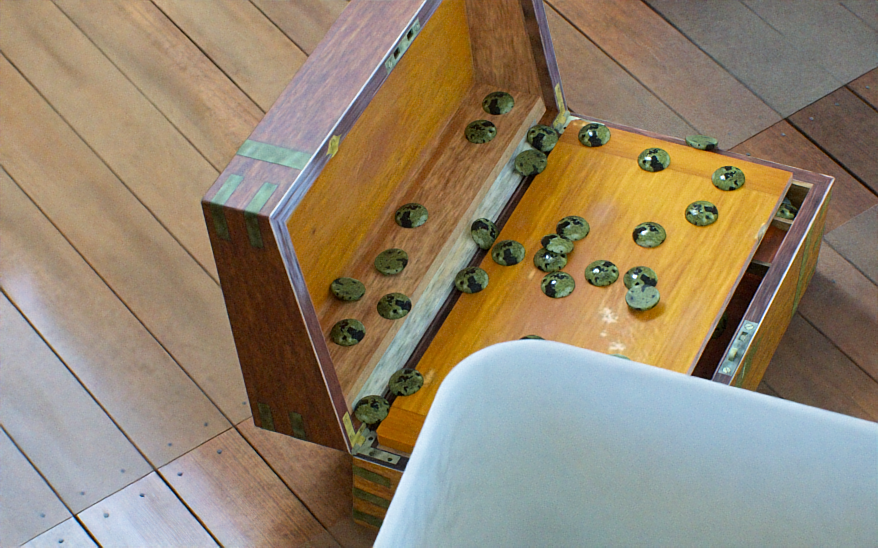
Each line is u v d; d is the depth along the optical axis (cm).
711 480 162.6
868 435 155.2
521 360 159.4
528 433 164.5
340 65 199.2
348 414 202.5
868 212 236.8
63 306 226.3
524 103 228.7
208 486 212.9
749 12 255.7
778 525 163.7
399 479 203.2
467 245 218.8
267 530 209.9
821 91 247.9
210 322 225.5
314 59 200.1
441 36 221.9
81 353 222.6
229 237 190.8
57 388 219.8
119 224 233.4
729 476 161.8
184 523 210.2
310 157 191.4
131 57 248.9
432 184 222.1
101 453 215.0
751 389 219.0
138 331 224.5
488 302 213.5
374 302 212.1
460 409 159.1
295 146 192.6
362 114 210.5
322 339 196.9
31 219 233.6
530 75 227.8
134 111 243.7
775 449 158.6
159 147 240.4
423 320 212.7
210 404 219.0
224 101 244.9
